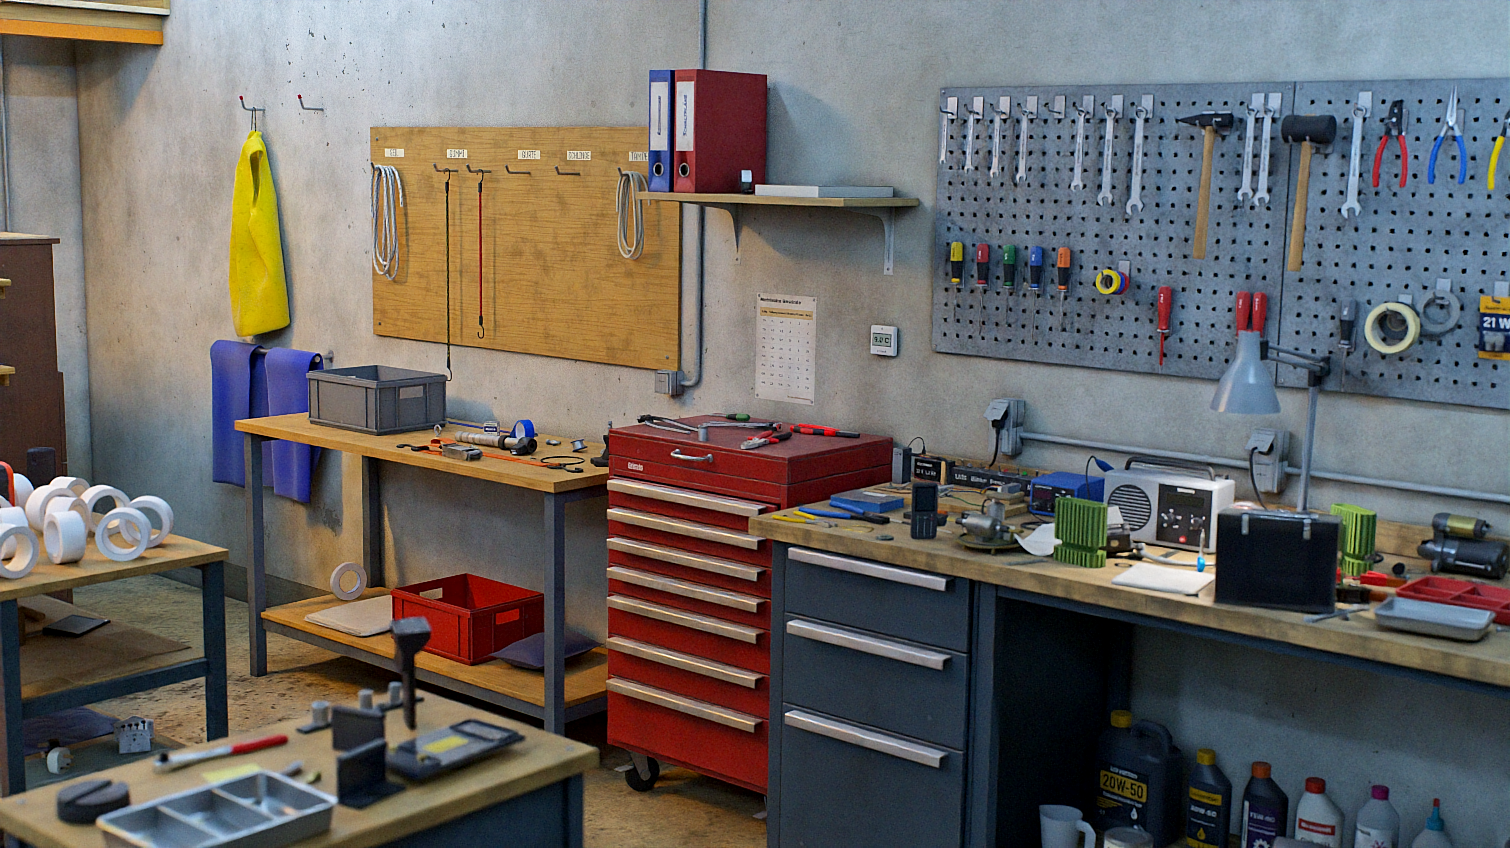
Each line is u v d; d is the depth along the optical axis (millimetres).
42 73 6829
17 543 3499
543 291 5250
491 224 5374
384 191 5596
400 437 5218
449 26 5428
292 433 5287
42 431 5573
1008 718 3708
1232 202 3778
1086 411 4084
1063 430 4130
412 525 5811
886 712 3724
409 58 5571
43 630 3893
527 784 2407
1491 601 3151
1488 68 3415
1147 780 3791
